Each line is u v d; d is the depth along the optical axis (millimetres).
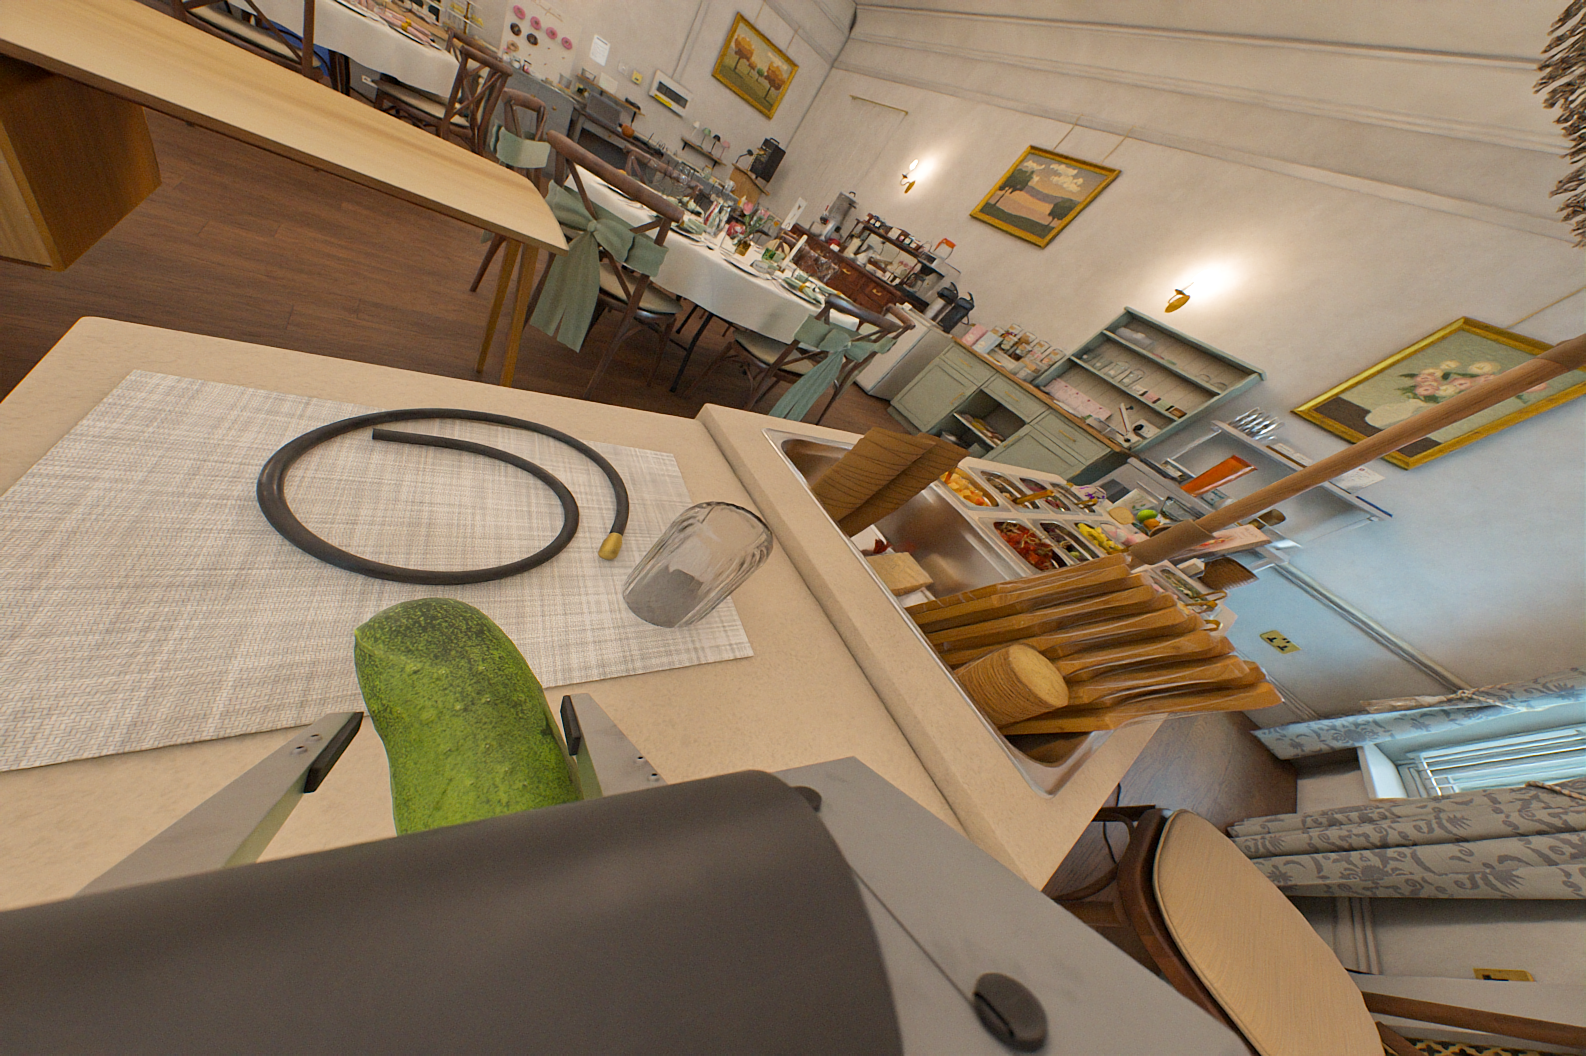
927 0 4031
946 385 3522
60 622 174
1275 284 2588
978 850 66
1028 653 417
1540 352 1969
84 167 725
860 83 5001
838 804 74
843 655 366
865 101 4935
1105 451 2725
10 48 528
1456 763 1964
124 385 255
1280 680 2505
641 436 471
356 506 265
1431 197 2196
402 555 256
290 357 330
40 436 219
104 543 198
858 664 372
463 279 2087
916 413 3708
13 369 894
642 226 1396
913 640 398
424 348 1562
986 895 57
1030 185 3588
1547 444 1963
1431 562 2165
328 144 746
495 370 1662
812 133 5545
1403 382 2233
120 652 175
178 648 184
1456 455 2128
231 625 197
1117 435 2854
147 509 215
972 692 408
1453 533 2124
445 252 2212
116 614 183
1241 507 622
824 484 575
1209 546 1233
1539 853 1108
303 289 1496
